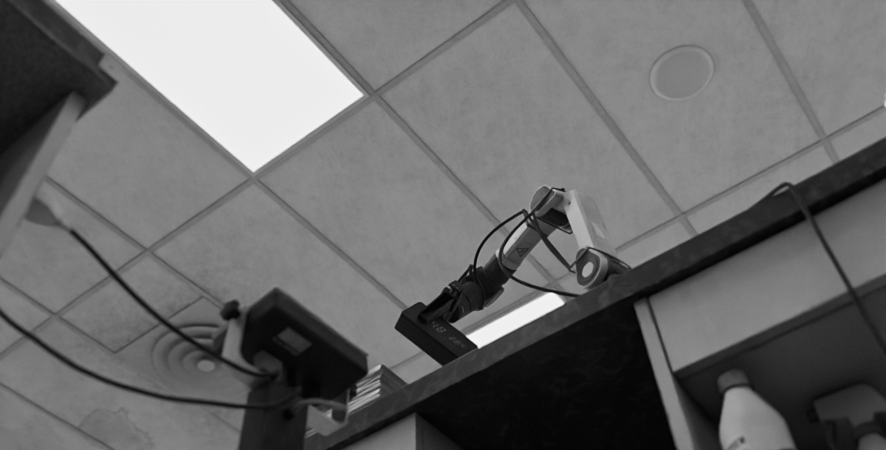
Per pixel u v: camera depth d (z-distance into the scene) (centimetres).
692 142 320.6
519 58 294.2
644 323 111.2
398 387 163.7
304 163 320.3
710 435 104.8
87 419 417.3
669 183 333.2
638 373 124.7
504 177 328.1
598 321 117.0
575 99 306.1
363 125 310.0
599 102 307.3
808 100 310.1
